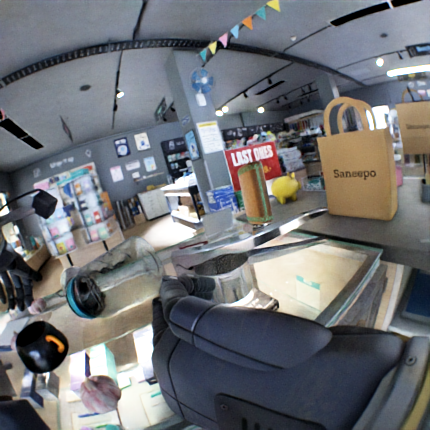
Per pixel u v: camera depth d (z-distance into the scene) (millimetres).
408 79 2744
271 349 51
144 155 6250
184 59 2404
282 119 9035
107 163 5712
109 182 5804
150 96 3829
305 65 3626
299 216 330
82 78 2166
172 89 2752
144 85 3215
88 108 3230
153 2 1230
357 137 408
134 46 1837
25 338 226
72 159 5167
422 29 906
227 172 2900
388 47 2113
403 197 483
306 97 6528
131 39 1770
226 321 63
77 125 3789
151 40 1839
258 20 1878
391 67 3174
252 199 302
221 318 65
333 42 2441
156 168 6486
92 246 2872
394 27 1308
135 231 5144
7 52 791
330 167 514
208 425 53
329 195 547
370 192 427
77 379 336
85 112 3342
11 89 1391
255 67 3540
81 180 2367
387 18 1155
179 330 70
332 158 497
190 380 58
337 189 517
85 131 4392
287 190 781
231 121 7693
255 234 332
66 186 2651
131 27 1539
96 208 2475
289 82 4808
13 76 1147
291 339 51
